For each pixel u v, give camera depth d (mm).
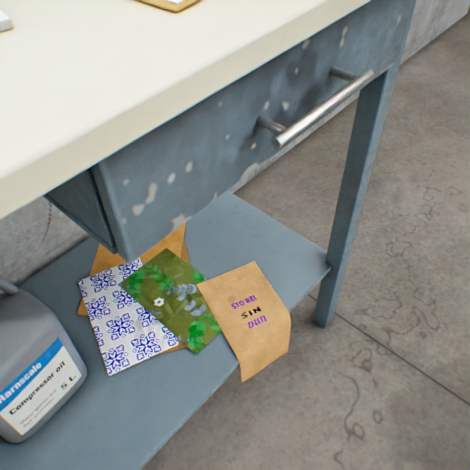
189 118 382
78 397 857
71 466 777
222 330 942
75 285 1028
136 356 906
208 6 404
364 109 747
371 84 712
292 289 1011
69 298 1005
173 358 906
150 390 864
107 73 330
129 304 986
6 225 963
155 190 394
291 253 1079
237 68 368
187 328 946
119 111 300
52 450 795
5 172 261
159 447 801
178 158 397
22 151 271
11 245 998
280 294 1003
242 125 445
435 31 2296
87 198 389
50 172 283
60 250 1115
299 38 413
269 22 381
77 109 300
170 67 334
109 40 364
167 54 347
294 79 473
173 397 854
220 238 1114
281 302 987
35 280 1039
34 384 748
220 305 982
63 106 302
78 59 344
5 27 377
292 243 1100
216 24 380
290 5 403
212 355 909
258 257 1073
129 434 811
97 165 336
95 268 1056
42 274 1050
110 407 843
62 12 401
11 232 981
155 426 819
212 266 1057
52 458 786
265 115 467
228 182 478
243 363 902
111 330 946
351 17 499
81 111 298
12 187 268
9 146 275
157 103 321
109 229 408
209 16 391
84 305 989
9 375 690
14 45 361
